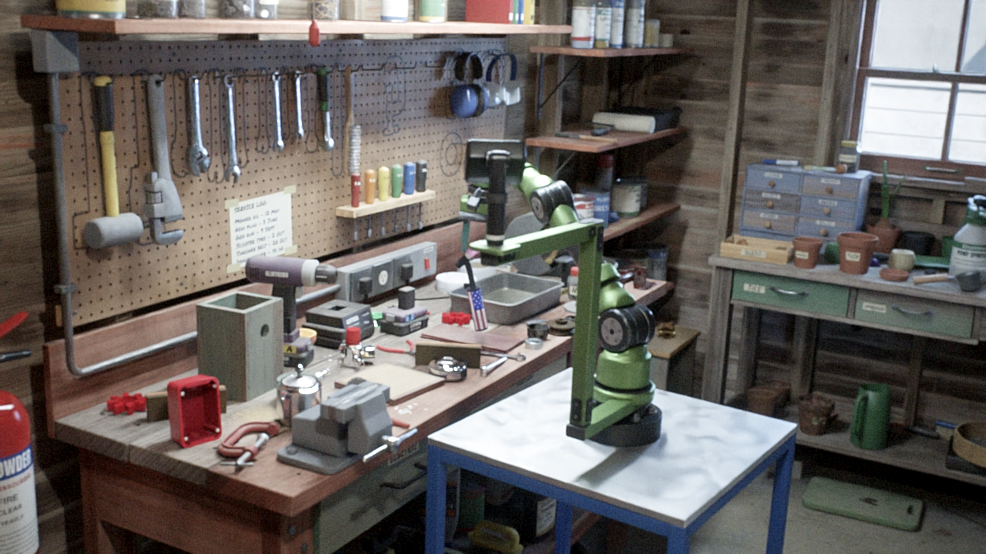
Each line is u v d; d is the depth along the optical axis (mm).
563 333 2699
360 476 1943
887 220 3934
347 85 2623
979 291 3501
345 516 1978
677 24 4394
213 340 2175
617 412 2010
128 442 1961
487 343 2583
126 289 2151
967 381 4102
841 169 3889
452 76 3120
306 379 2060
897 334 4199
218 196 2342
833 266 3775
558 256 3199
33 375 2132
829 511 3797
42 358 2143
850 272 3671
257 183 2447
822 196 3918
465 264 2538
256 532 1873
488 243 1611
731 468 1985
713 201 4465
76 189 2006
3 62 1968
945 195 3926
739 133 4317
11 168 2018
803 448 4375
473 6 3101
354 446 1869
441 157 3135
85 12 1805
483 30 2811
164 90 2159
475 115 3161
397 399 2189
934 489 4037
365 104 2766
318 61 2573
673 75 4446
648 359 2079
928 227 3953
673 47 4093
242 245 2434
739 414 2258
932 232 3950
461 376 2345
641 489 1882
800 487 4008
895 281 3591
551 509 2957
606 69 4159
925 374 4174
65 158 1974
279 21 2181
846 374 4331
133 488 2015
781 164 4097
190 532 1959
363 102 2757
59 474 2225
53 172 1960
